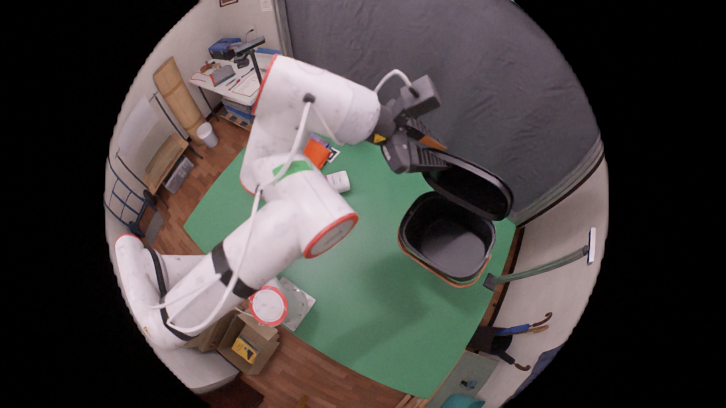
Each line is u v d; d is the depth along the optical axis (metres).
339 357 0.681
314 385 1.289
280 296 0.563
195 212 0.884
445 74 0.623
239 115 1.990
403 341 0.708
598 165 0.676
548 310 0.854
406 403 1.213
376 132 0.287
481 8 0.338
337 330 0.724
